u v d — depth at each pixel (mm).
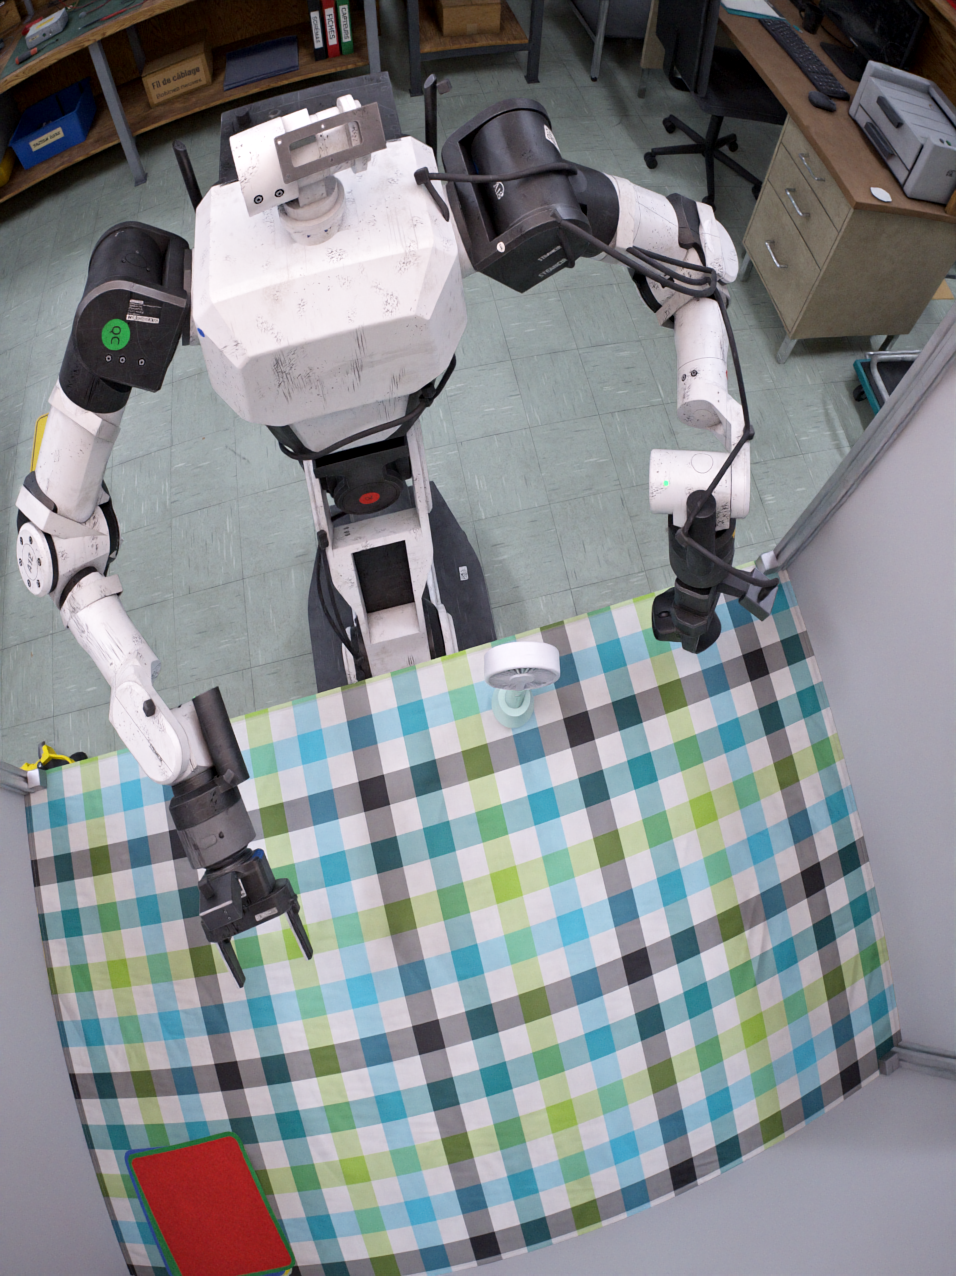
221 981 905
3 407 2058
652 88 2637
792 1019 893
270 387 616
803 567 1061
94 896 931
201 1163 805
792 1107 846
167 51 2178
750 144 2542
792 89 1584
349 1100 859
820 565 1007
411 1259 776
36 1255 532
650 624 1085
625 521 1934
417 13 2186
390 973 921
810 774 1013
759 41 1676
